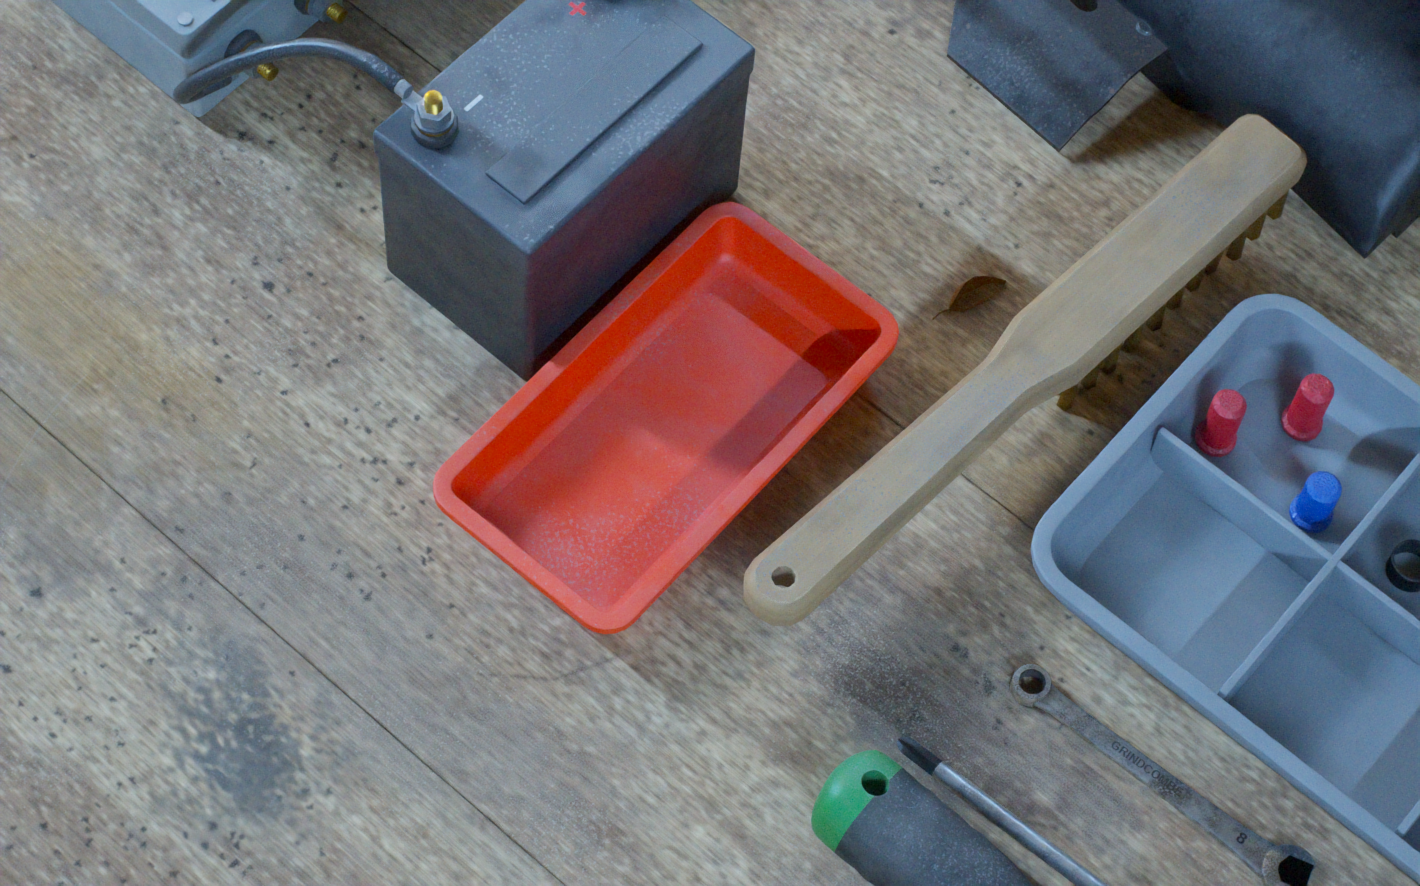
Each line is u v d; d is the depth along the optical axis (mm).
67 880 863
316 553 923
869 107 1024
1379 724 911
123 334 960
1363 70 975
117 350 957
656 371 962
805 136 1016
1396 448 961
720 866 877
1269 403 969
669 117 914
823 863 879
